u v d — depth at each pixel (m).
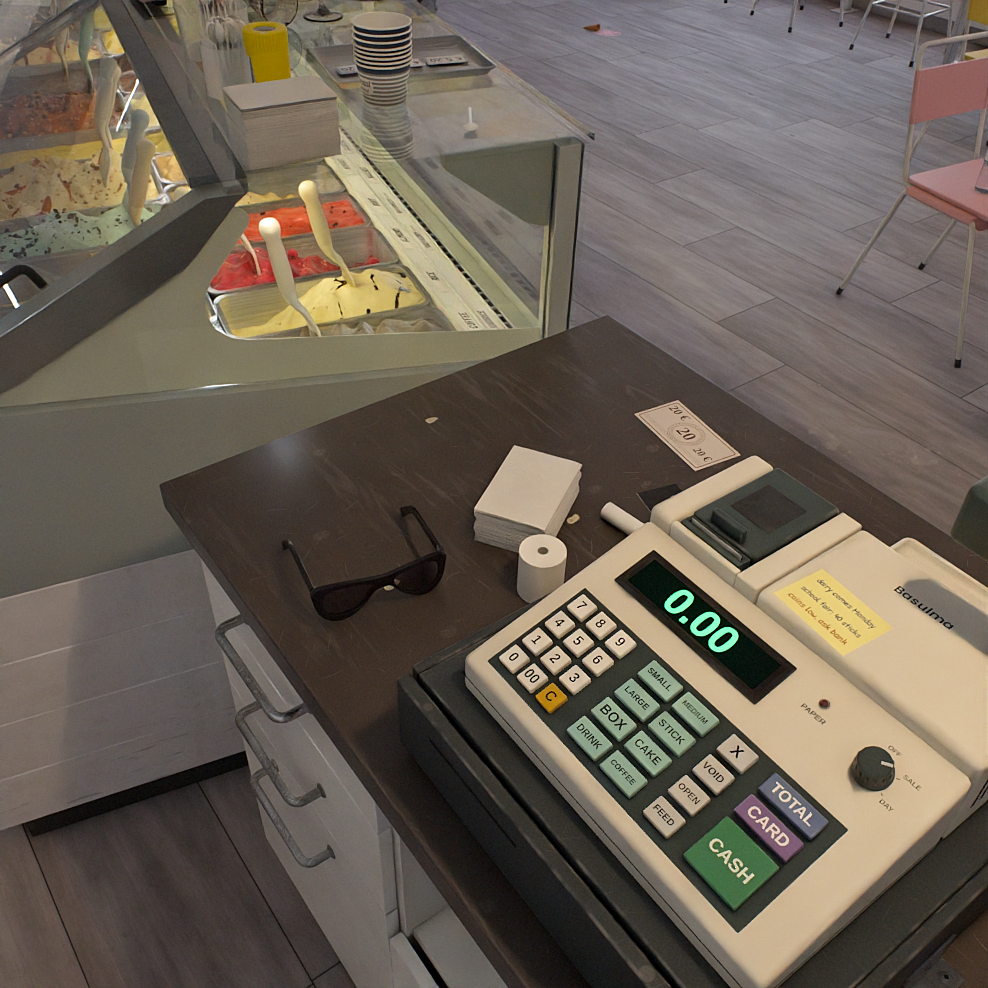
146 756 1.789
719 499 0.870
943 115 3.101
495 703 0.797
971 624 0.768
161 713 1.737
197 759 1.852
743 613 0.797
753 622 0.790
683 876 0.671
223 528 1.131
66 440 1.339
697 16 6.121
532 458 1.166
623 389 1.365
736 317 3.334
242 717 1.267
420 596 1.058
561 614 0.818
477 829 0.815
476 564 1.097
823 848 0.666
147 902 1.738
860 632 0.758
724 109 4.869
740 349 3.180
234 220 1.265
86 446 1.357
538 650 0.799
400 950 1.190
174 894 1.750
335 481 1.199
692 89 5.082
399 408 1.318
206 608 1.629
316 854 1.384
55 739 1.671
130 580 1.529
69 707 1.639
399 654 0.996
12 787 1.699
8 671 1.541
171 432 1.398
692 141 4.535
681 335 3.236
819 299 3.442
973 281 3.573
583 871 0.713
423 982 1.162
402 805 0.866
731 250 3.710
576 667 0.783
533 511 1.094
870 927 0.684
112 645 1.595
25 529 1.397
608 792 0.718
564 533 1.139
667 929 0.680
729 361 3.124
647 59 5.441
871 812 0.677
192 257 1.254
